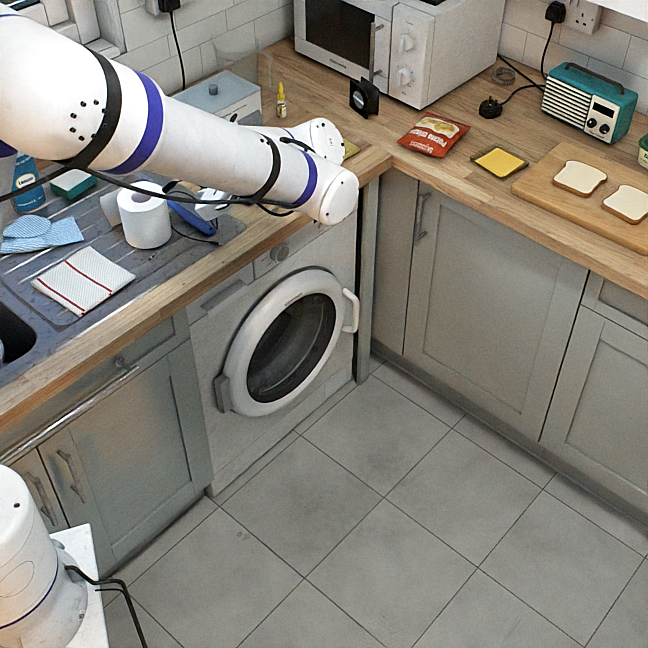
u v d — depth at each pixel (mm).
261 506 2428
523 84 2396
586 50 2316
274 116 2225
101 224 1893
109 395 1781
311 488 2477
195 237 1875
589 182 2019
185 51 2247
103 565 2083
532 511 2455
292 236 2073
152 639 2145
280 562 2308
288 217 1932
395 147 2148
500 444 2619
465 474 2535
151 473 2064
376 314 2625
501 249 2123
